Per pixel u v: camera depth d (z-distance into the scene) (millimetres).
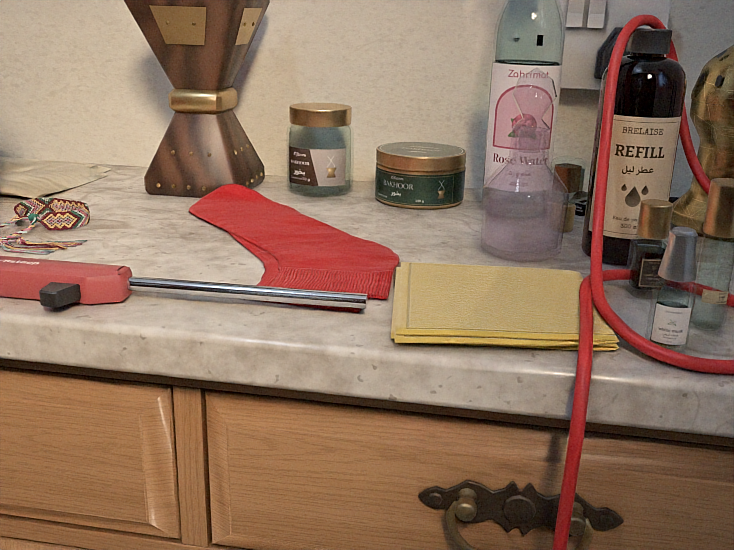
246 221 642
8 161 826
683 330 411
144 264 545
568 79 737
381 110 807
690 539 436
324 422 458
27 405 487
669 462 428
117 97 852
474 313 453
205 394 472
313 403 461
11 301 472
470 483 447
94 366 453
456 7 763
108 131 866
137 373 474
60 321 449
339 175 746
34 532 528
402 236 630
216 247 588
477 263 569
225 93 734
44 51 850
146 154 867
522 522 446
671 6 730
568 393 406
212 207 681
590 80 734
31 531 528
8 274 469
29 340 454
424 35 776
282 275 519
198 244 594
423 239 623
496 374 410
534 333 428
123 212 676
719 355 427
